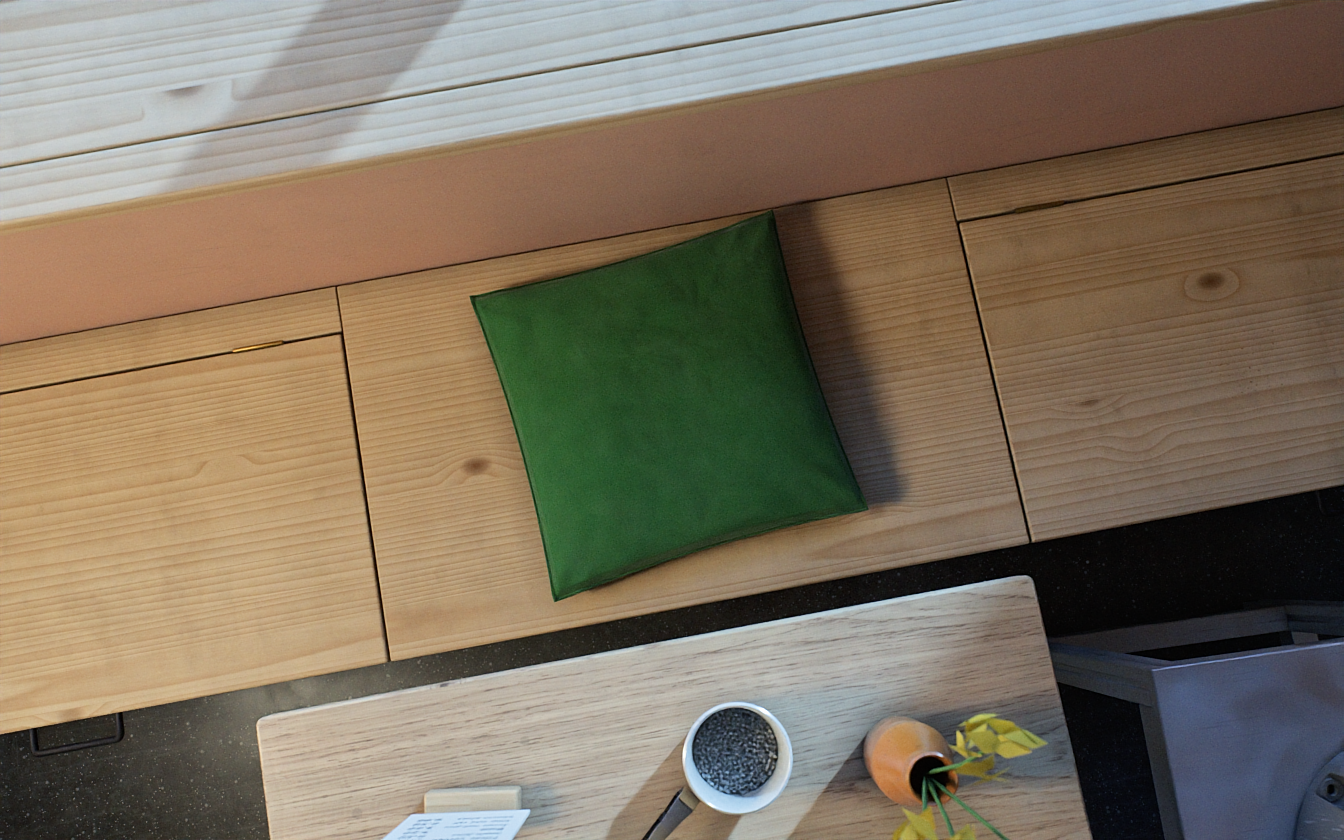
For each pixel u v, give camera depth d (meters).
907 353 1.258
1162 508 1.231
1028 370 1.254
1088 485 1.235
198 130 0.854
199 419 1.252
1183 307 1.264
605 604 1.219
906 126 1.114
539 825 0.907
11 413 1.254
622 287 1.197
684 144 1.056
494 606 1.220
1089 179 1.286
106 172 0.849
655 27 0.864
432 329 1.265
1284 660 1.053
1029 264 1.272
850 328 1.262
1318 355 1.255
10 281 1.087
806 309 1.266
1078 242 1.275
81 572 1.228
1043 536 1.227
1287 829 1.031
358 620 1.218
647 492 1.157
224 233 1.065
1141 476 1.236
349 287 1.273
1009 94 1.081
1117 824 1.615
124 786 1.630
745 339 1.182
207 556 1.229
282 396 1.255
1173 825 1.056
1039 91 1.087
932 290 1.268
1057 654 1.319
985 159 1.259
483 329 1.227
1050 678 0.922
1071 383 1.252
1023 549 1.672
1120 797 1.620
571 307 1.190
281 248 1.132
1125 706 1.638
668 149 1.061
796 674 0.924
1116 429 1.244
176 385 1.257
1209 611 1.658
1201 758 1.041
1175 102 1.188
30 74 0.861
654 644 0.930
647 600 1.220
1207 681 1.051
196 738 1.639
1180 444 1.241
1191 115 1.239
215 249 1.102
